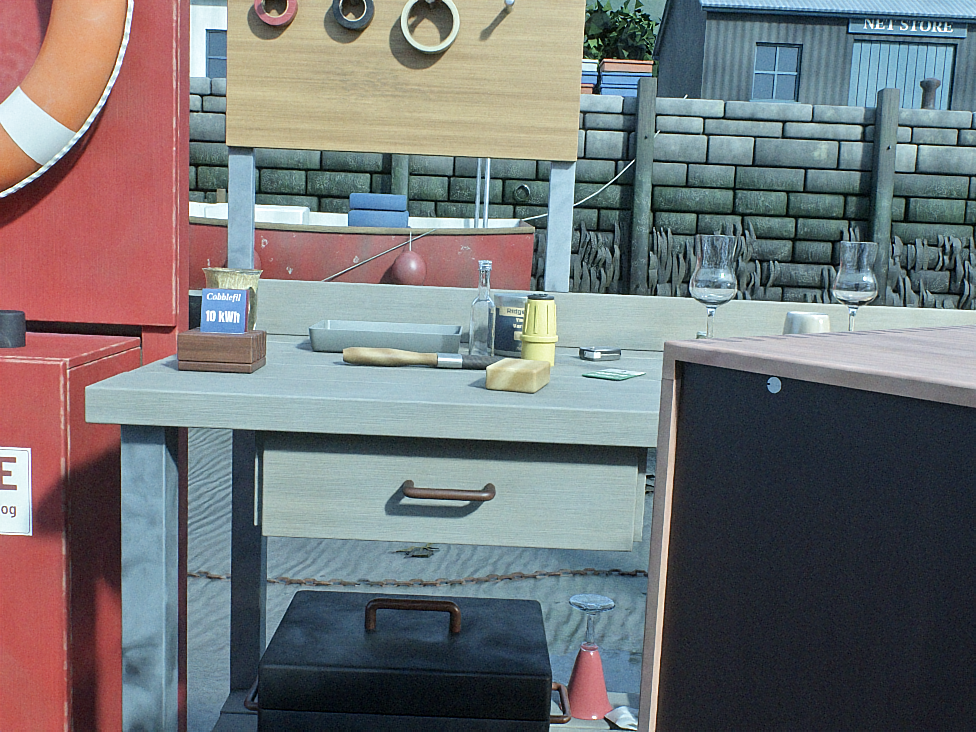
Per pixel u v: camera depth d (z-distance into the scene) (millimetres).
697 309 1596
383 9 1521
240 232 1583
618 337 1603
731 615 413
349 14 1522
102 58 1420
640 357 1514
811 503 381
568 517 1086
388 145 1549
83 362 1349
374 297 1595
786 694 394
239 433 1571
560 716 1341
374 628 1372
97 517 1425
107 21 1409
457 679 1246
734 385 406
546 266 1590
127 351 1518
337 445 1076
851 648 370
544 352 1349
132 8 1431
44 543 1313
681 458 429
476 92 1538
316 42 1528
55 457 1298
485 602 1487
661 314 1598
